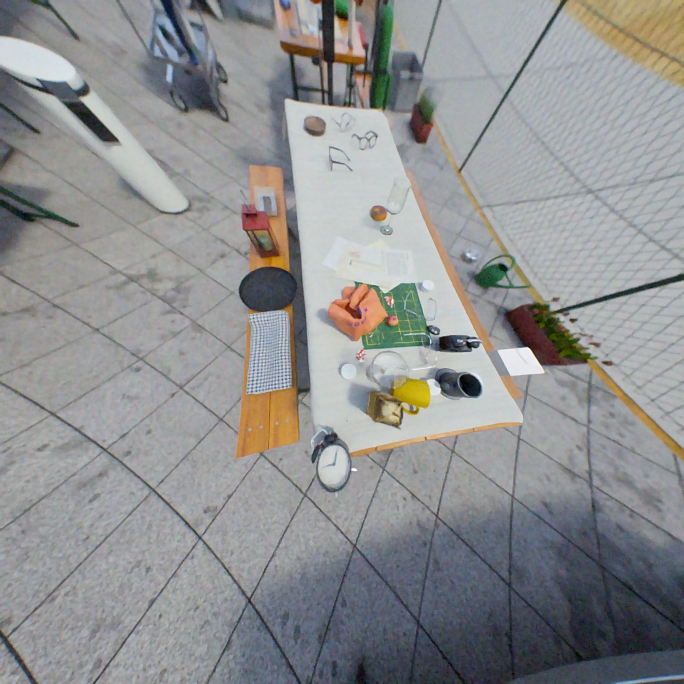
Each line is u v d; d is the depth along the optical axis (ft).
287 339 2.667
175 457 3.358
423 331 2.047
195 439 3.468
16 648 2.761
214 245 5.336
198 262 5.044
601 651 3.176
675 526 3.843
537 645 3.087
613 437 4.302
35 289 4.336
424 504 3.454
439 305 2.222
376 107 5.769
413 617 2.993
